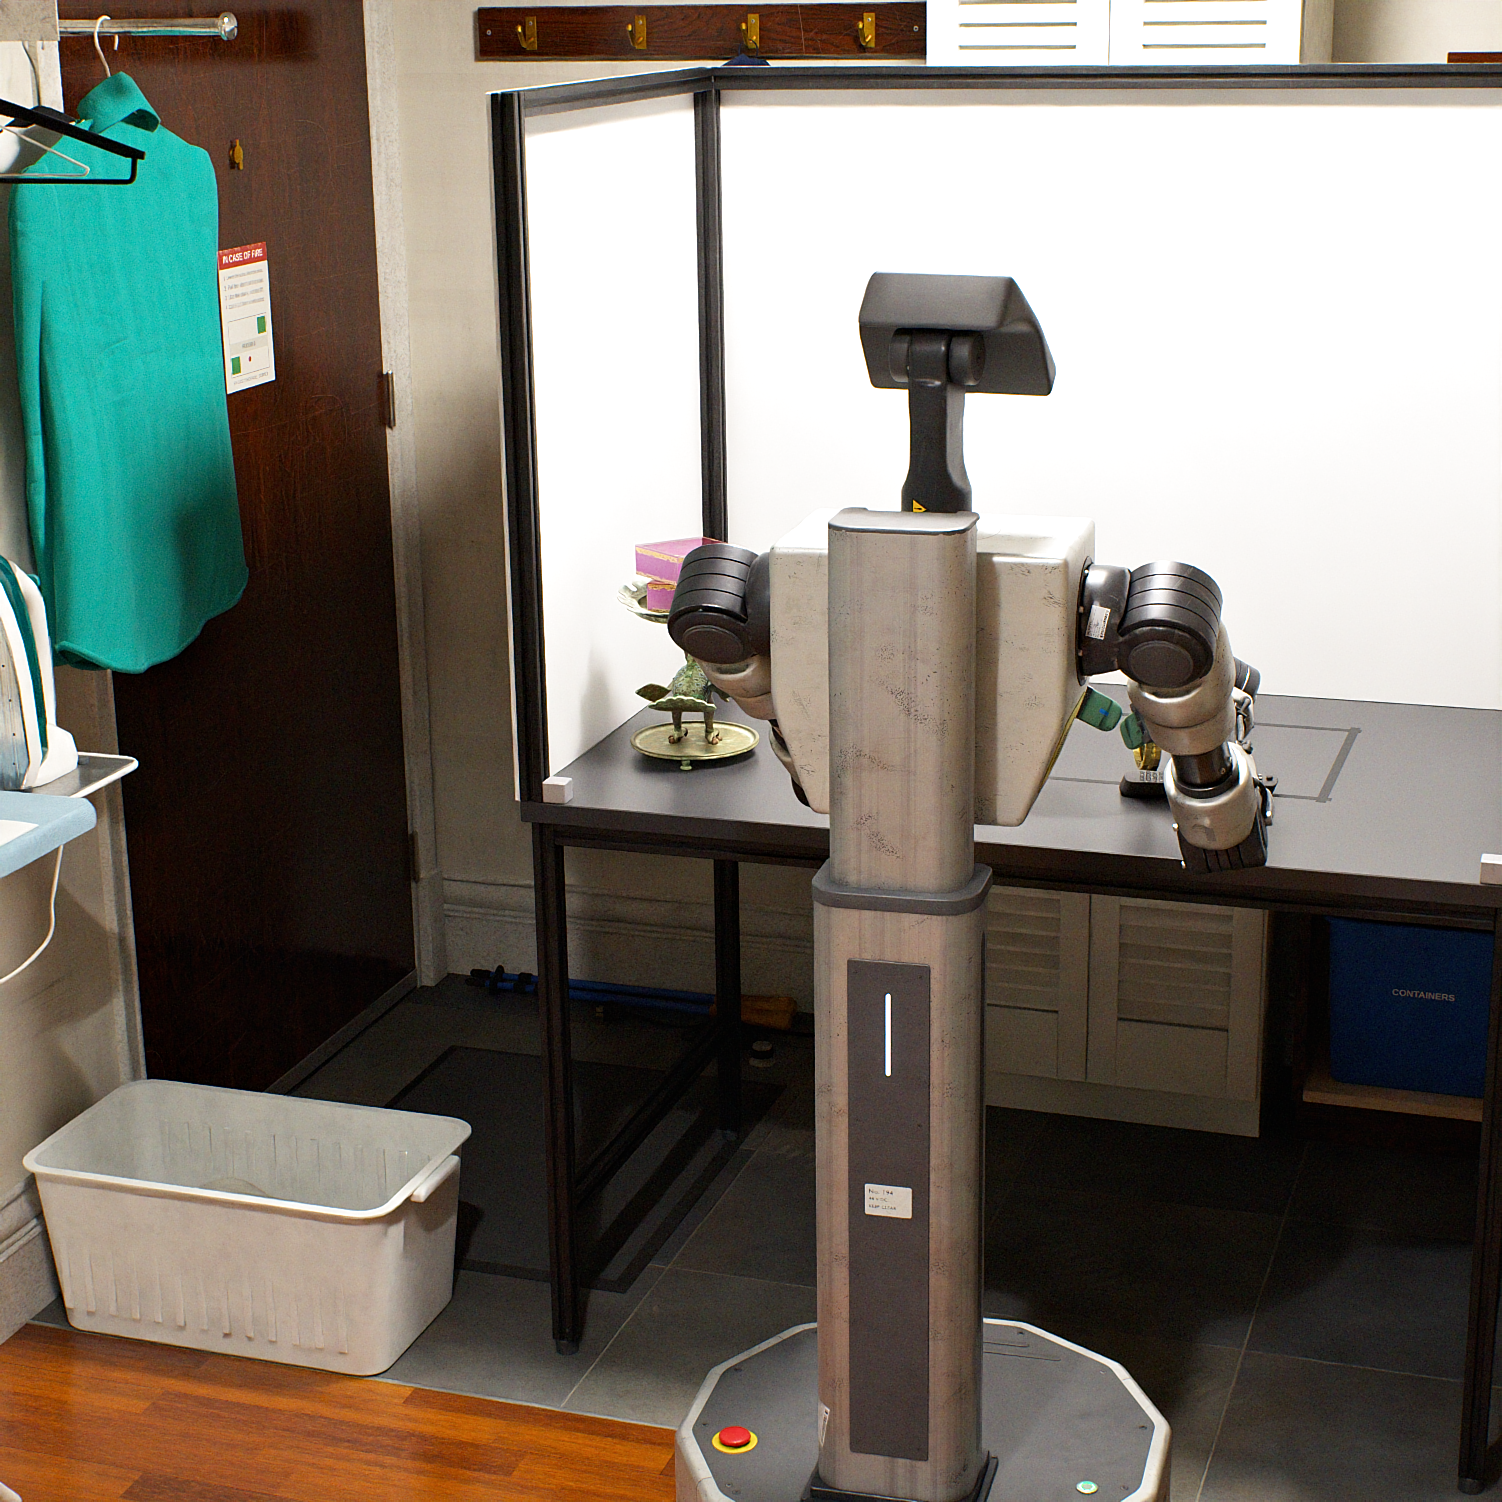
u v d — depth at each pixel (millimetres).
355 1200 3705
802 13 4167
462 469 4593
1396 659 3644
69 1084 3713
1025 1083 4230
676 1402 3395
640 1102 3767
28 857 2840
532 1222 3875
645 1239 3818
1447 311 3497
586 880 4737
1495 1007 2988
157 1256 3504
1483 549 3566
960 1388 2627
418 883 4748
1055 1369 2944
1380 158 3470
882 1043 2532
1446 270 3483
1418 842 3087
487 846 4783
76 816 2924
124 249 3215
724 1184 3999
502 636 4657
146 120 3249
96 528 3177
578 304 3359
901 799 2476
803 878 4599
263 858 4205
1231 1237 3807
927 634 2425
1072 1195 3944
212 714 4017
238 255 3986
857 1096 2554
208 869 4042
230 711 4069
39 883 3603
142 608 3292
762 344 3806
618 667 3593
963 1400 2634
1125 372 3653
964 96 3618
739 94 3716
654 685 3410
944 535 2397
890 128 3662
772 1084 4346
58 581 3163
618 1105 4268
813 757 2601
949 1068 2526
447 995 4754
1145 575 2578
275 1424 3361
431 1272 3570
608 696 3564
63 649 3171
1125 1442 2797
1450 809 3203
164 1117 3780
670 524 3748
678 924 4686
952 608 2418
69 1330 3602
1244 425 3621
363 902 4557
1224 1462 3238
